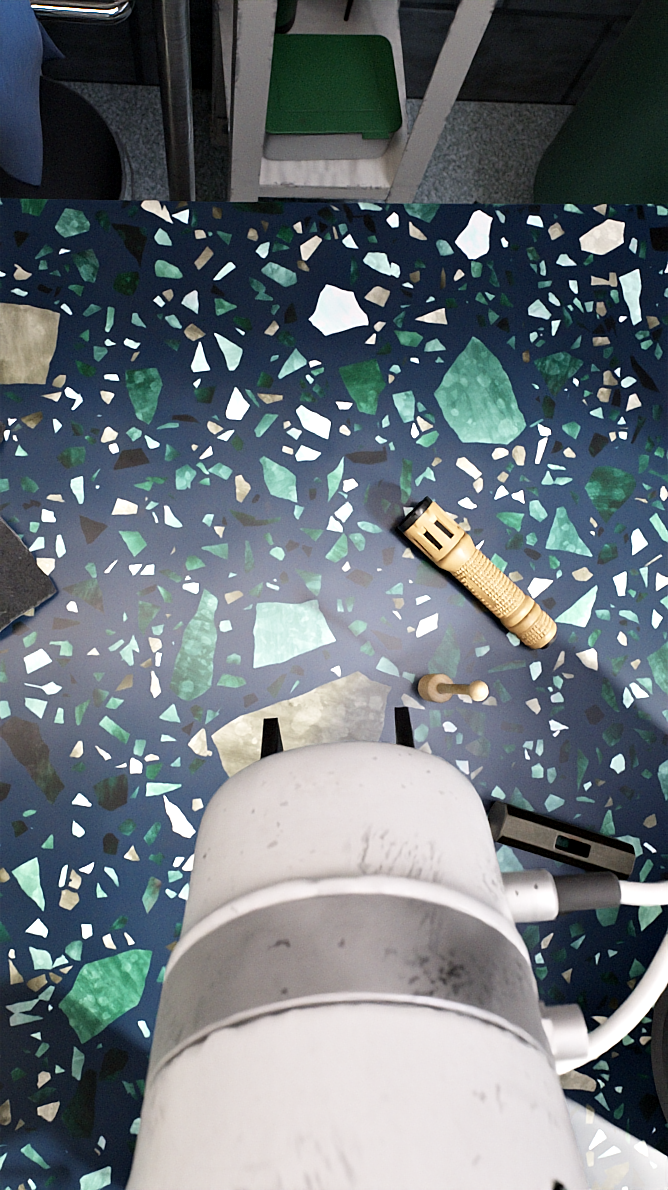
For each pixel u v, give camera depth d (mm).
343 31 1117
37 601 511
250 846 169
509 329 597
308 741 547
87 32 1247
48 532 527
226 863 169
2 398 528
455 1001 126
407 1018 121
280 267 569
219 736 537
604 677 590
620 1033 183
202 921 147
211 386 554
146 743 528
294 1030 119
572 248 612
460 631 573
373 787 176
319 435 565
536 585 586
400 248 586
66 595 526
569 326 606
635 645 596
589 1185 559
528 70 1409
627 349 614
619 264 618
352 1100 110
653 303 620
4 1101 497
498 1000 131
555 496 594
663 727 595
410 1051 116
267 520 554
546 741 578
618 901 174
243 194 1094
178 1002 138
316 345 570
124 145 1107
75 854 515
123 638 531
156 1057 136
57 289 540
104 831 519
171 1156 115
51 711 519
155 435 544
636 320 617
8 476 525
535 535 589
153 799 526
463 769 566
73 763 519
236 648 543
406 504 573
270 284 567
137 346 547
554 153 1181
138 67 1327
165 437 546
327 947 130
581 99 1115
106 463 537
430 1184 102
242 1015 125
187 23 610
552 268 607
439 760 193
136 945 518
